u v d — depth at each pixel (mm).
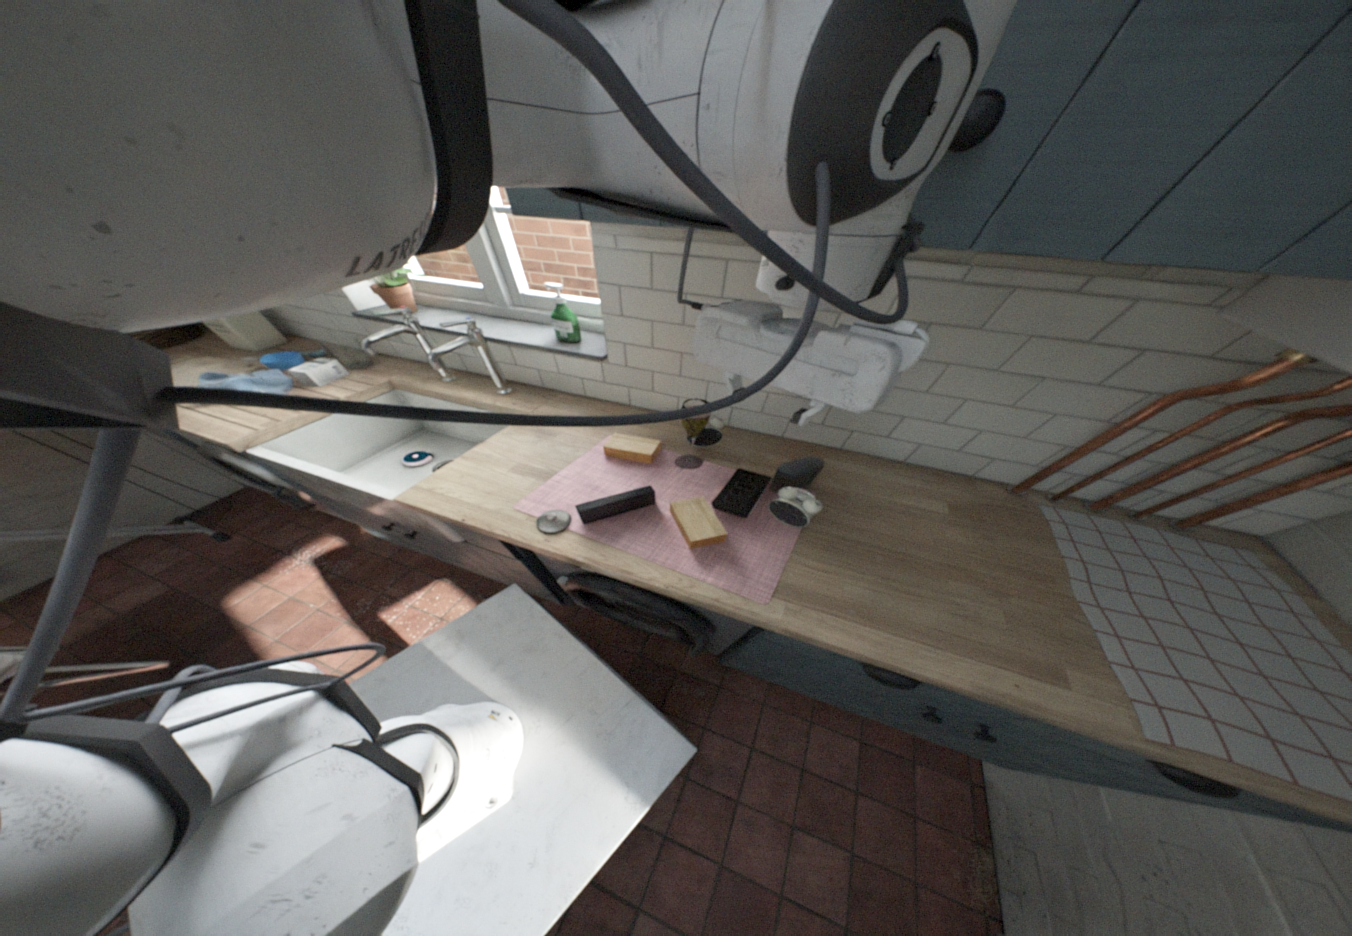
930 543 677
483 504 720
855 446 879
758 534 679
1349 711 476
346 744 255
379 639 1296
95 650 1238
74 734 145
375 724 297
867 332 269
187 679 159
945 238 311
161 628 1302
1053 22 215
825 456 878
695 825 951
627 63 147
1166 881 636
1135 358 550
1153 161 243
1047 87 234
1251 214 247
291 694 234
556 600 1265
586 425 120
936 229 308
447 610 1388
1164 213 260
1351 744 448
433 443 1237
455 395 1057
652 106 150
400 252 82
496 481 774
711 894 862
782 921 833
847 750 1085
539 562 998
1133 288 487
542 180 170
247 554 1554
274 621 1335
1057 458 725
